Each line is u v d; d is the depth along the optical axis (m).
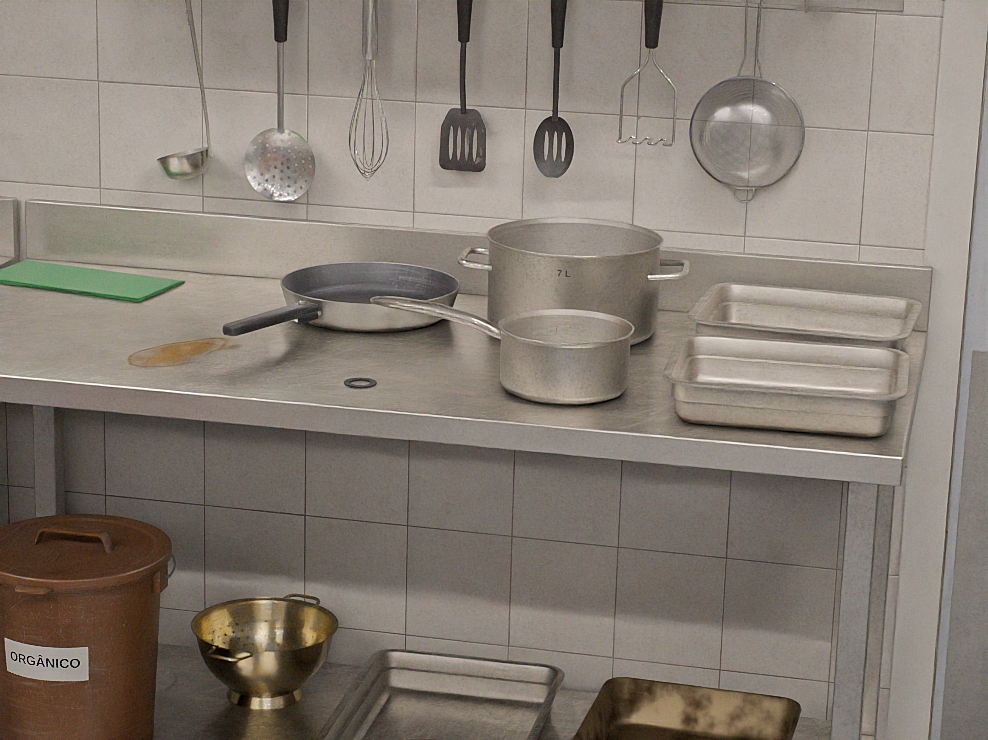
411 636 4.053
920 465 3.774
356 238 3.862
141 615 3.605
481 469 3.945
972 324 3.704
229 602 3.970
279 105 3.818
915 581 3.826
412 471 3.973
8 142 3.978
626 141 3.670
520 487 3.939
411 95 3.805
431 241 3.836
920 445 3.766
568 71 3.739
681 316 3.746
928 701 3.874
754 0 3.644
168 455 4.064
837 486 3.820
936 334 3.714
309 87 3.839
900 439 3.144
